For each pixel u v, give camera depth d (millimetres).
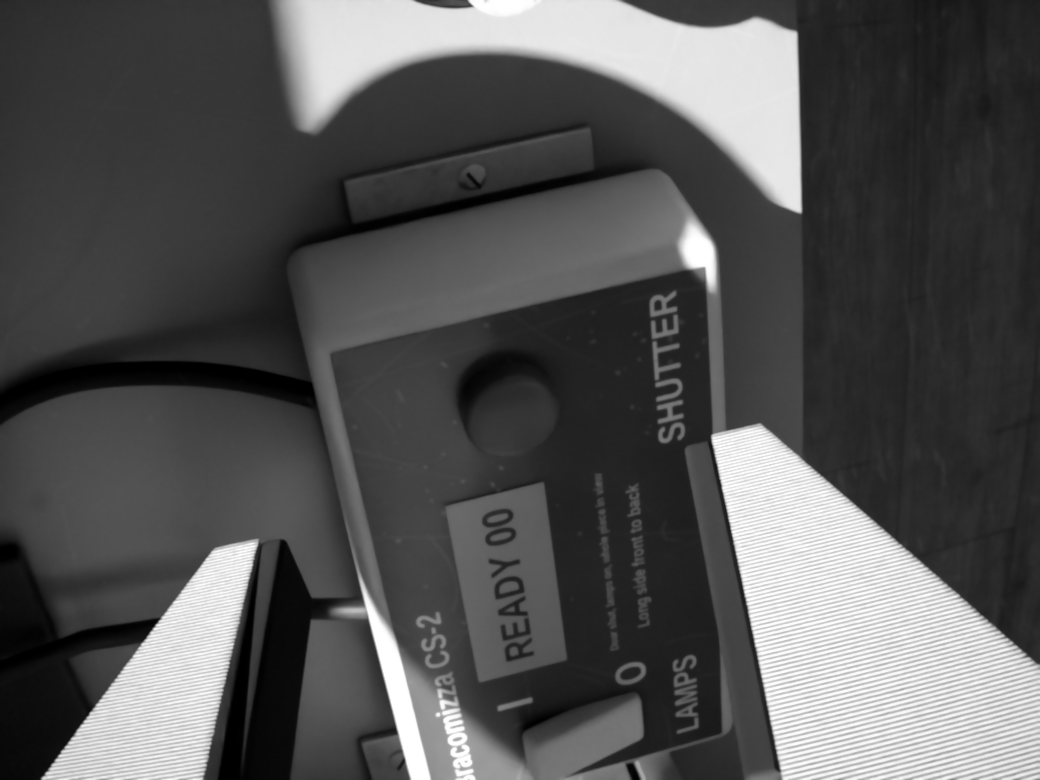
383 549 365
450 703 401
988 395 1580
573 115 364
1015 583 1771
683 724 430
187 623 101
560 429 358
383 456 349
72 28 319
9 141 330
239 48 333
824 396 1519
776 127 380
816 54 1296
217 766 89
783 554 91
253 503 405
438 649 388
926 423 1578
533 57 353
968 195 1424
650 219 351
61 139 333
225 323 372
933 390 1554
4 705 413
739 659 85
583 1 348
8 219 341
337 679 449
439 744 409
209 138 343
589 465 366
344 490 355
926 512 1656
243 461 396
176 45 328
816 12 1273
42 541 394
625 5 351
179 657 97
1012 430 1620
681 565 393
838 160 1365
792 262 405
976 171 1410
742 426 433
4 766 426
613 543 383
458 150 362
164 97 335
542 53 353
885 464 1596
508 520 369
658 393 359
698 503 99
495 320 336
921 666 79
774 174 388
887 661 80
